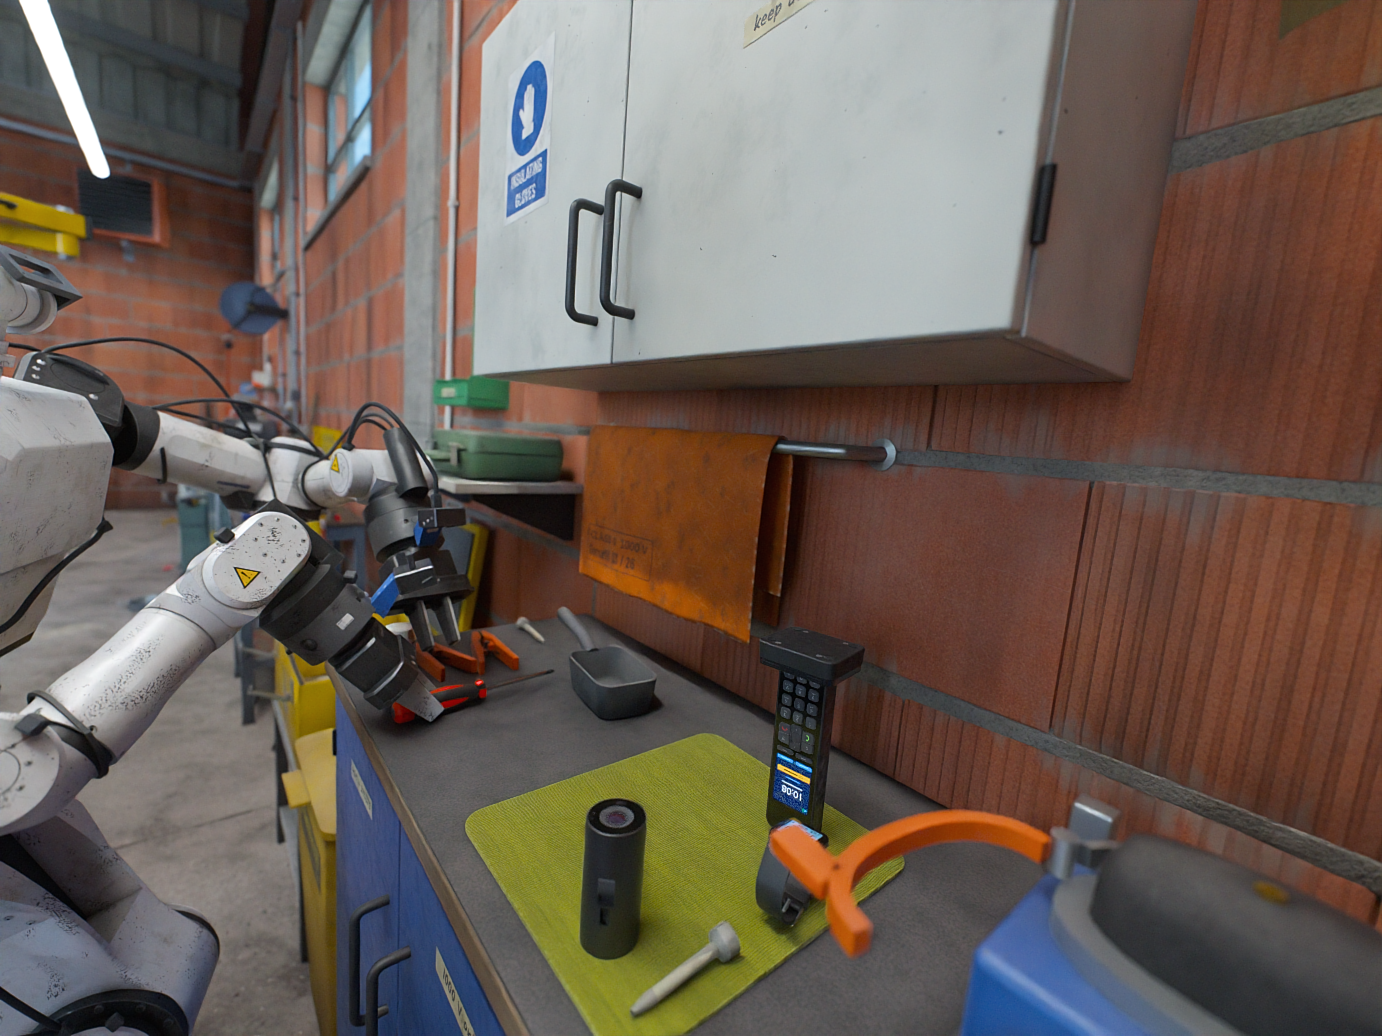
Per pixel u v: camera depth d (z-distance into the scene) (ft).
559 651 3.141
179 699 8.218
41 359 2.312
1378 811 1.278
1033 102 1.060
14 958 1.929
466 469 3.509
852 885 0.873
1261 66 1.385
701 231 1.751
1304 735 1.361
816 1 1.413
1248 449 1.420
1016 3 1.077
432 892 1.750
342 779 2.842
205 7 16.883
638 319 2.008
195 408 21.859
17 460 1.664
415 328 6.376
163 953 2.217
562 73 2.360
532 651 3.112
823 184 1.412
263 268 20.134
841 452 2.026
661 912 1.457
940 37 1.186
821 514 2.395
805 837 0.938
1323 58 1.310
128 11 17.662
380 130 7.538
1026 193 1.074
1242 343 1.424
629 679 2.713
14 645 2.007
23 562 1.814
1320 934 0.723
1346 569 1.305
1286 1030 0.705
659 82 1.885
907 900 1.575
